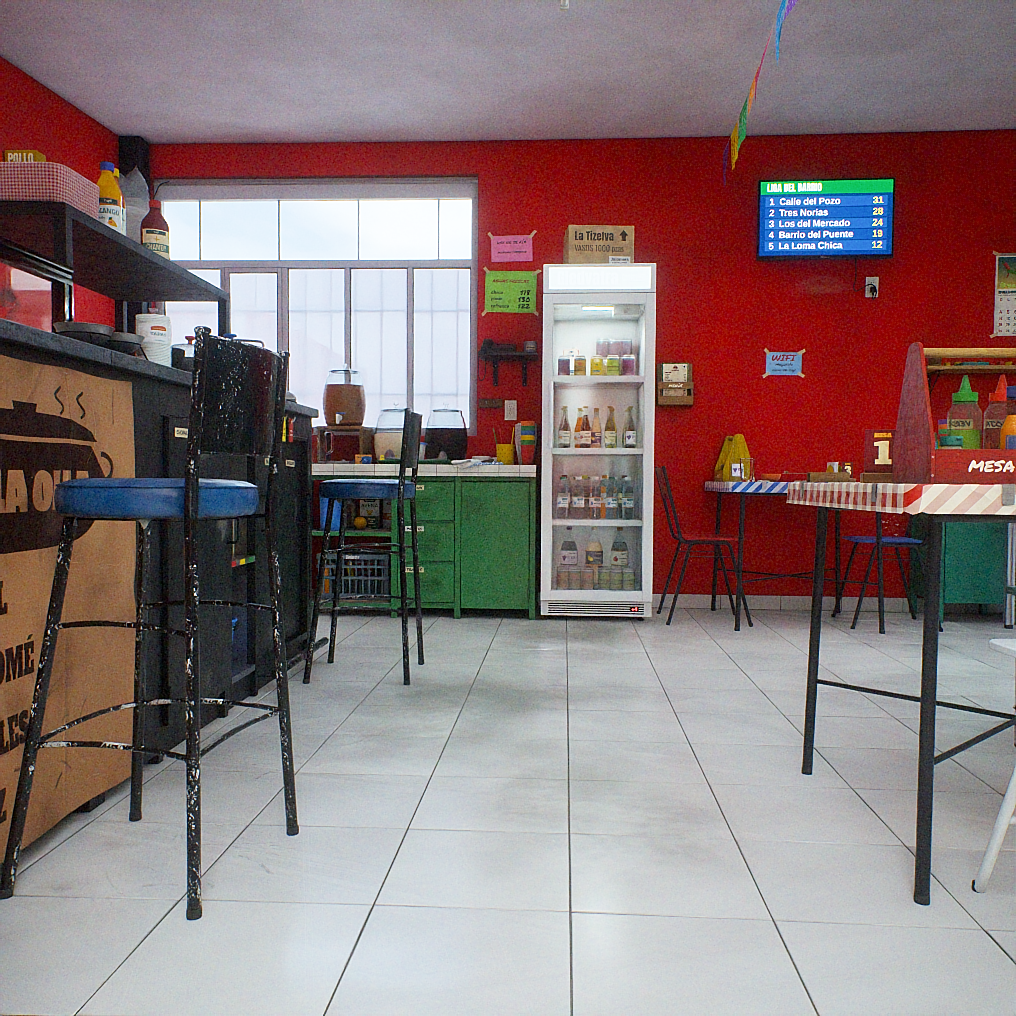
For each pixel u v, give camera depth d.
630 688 3.246
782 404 5.233
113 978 1.361
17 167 2.386
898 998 1.325
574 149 5.263
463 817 1.999
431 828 1.936
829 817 2.022
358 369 5.454
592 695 3.135
